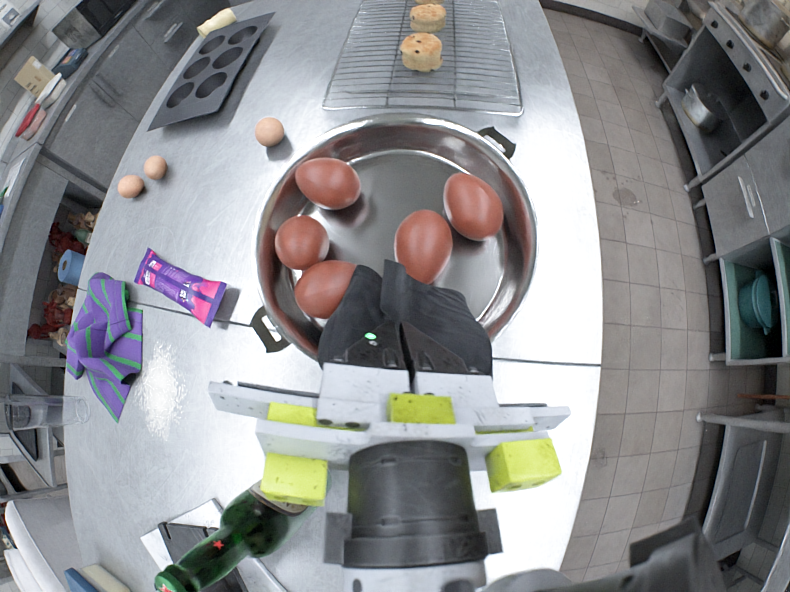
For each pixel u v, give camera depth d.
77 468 0.325
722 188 0.896
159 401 0.337
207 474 0.309
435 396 0.129
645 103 1.364
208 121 0.443
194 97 0.425
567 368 0.297
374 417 0.126
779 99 0.414
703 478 0.867
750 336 0.844
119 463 0.321
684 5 0.916
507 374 0.304
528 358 0.305
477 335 0.248
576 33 1.558
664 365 1.049
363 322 0.257
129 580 0.266
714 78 0.933
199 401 0.332
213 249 0.376
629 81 1.415
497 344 0.312
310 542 0.280
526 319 0.315
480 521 0.105
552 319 0.311
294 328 0.292
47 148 0.749
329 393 0.132
